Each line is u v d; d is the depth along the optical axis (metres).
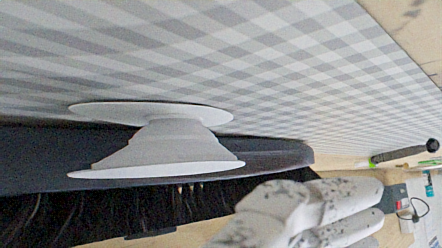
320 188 0.076
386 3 0.083
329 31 0.091
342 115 0.200
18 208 0.144
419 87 0.162
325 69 0.120
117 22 0.080
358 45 0.103
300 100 0.155
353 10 0.082
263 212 0.061
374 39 0.101
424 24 0.098
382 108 0.196
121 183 0.152
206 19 0.078
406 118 0.239
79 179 0.146
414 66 0.130
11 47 0.096
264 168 0.222
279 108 0.164
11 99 0.129
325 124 0.220
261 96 0.140
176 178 0.168
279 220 0.062
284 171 0.252
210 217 0.184
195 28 0.081
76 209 0.149
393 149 0.463
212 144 0.145
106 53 0.094
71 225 0.145
